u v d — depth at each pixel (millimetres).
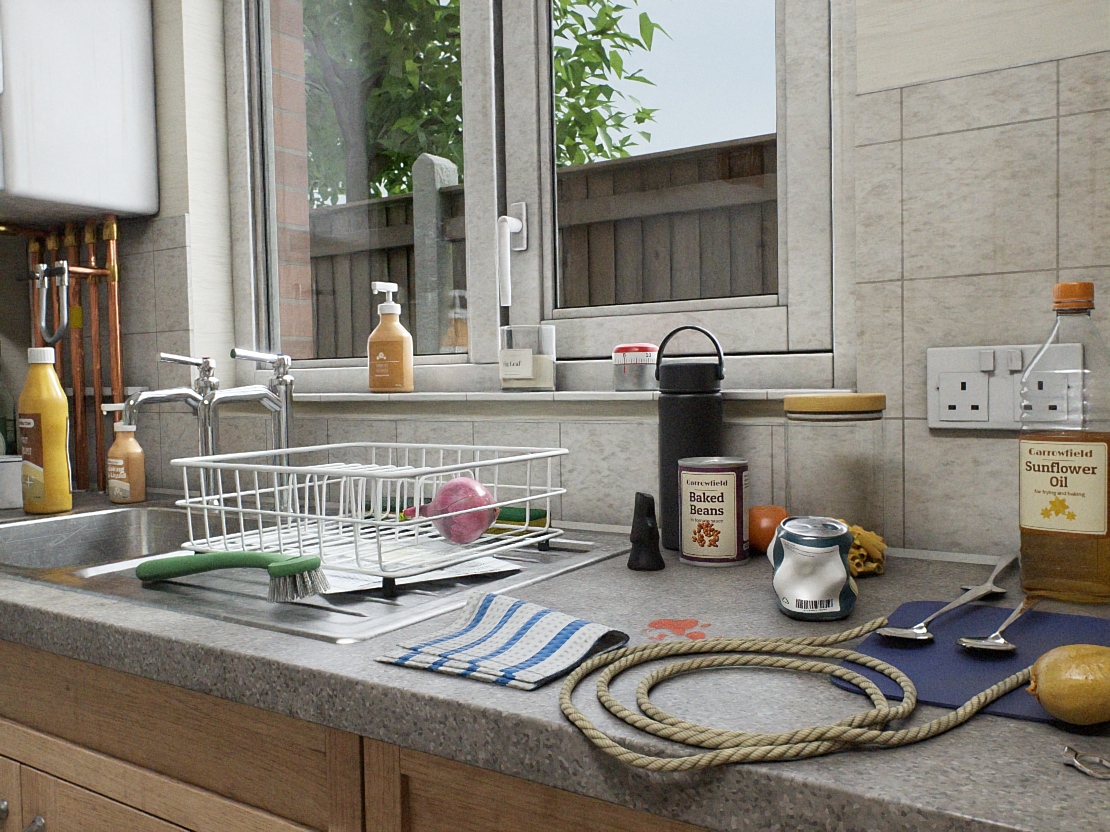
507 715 583
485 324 1471
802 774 485
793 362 1203
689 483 1013
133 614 850
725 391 1142
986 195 985
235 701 728
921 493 1034
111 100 1680
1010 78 967
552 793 616
